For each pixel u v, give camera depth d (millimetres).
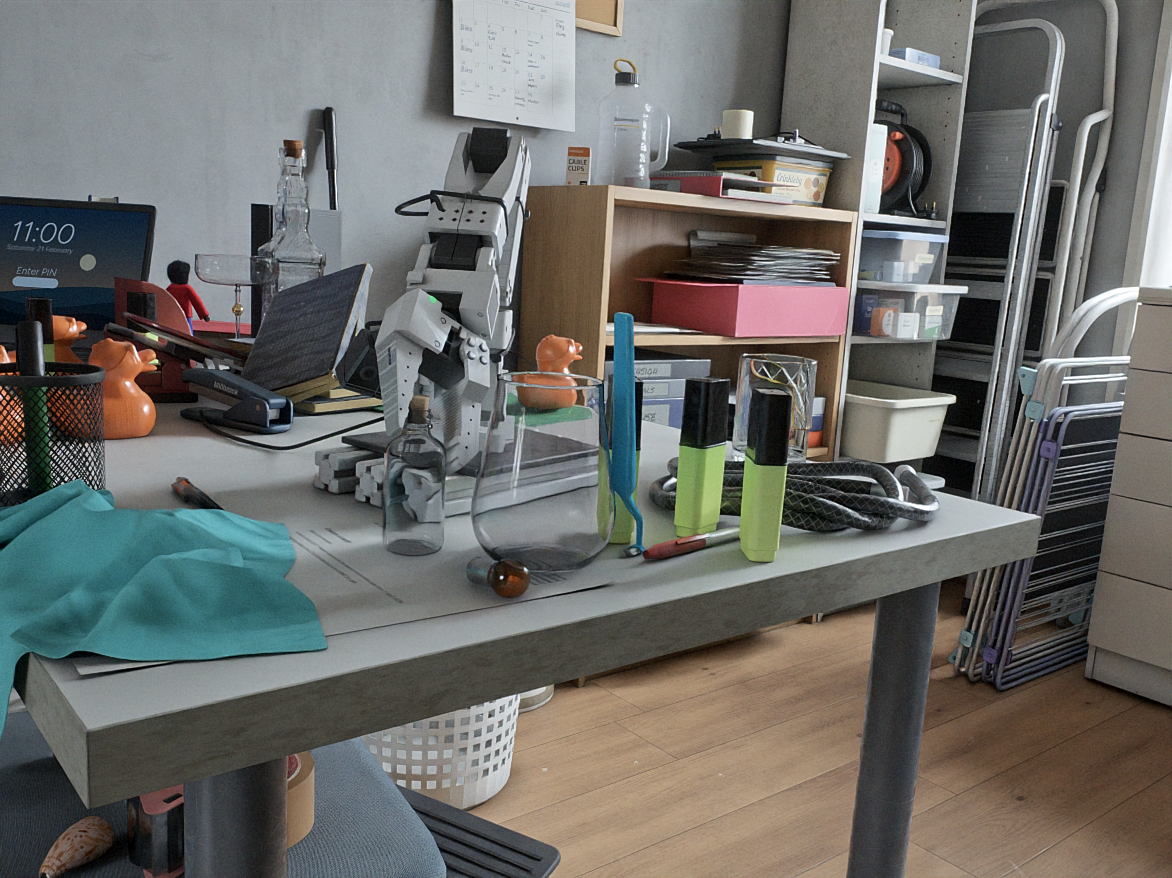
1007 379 2805
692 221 2617
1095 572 2673
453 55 2120
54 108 1718
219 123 1886
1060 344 2402
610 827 1736
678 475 751
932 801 1882
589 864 1628
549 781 1873
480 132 828
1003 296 2740
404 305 682
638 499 865
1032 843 1763
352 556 665
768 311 2421
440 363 694
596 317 2141
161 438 996
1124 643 2385
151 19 1785
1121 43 2753
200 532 589
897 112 2813
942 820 1820
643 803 1817
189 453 938
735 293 2358
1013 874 1669
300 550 671
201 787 510
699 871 1627
